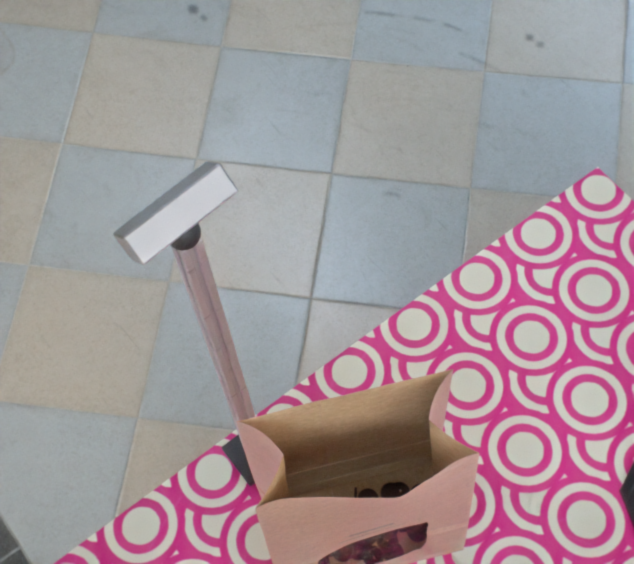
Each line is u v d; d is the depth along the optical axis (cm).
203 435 228.7
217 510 137.0
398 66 263.7
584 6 268.1
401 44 266.2
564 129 254.6
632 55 261.8
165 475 225.6
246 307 240.0
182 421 230.1
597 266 148.1
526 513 135.2
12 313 241.8
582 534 134.0
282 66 265.1
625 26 265.2
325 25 269.4
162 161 255.8
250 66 265.5
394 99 260.0
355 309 238.7
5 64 268.4
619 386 141.3
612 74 260.0
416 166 252.4
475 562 133.1
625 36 264.1
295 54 266.3
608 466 137.2
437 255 243.1
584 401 140.6
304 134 257.2
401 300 239.1
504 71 261.7
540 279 147.7
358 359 144.2
